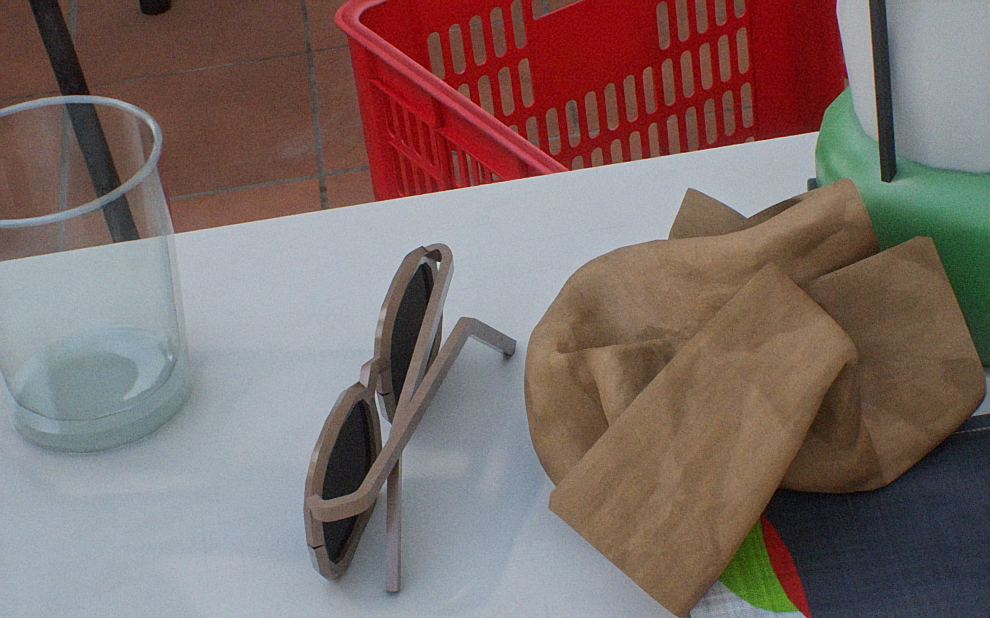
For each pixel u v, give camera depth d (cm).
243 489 79.8
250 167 242.1
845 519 75.1
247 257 90.6
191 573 76.7
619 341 77.5
